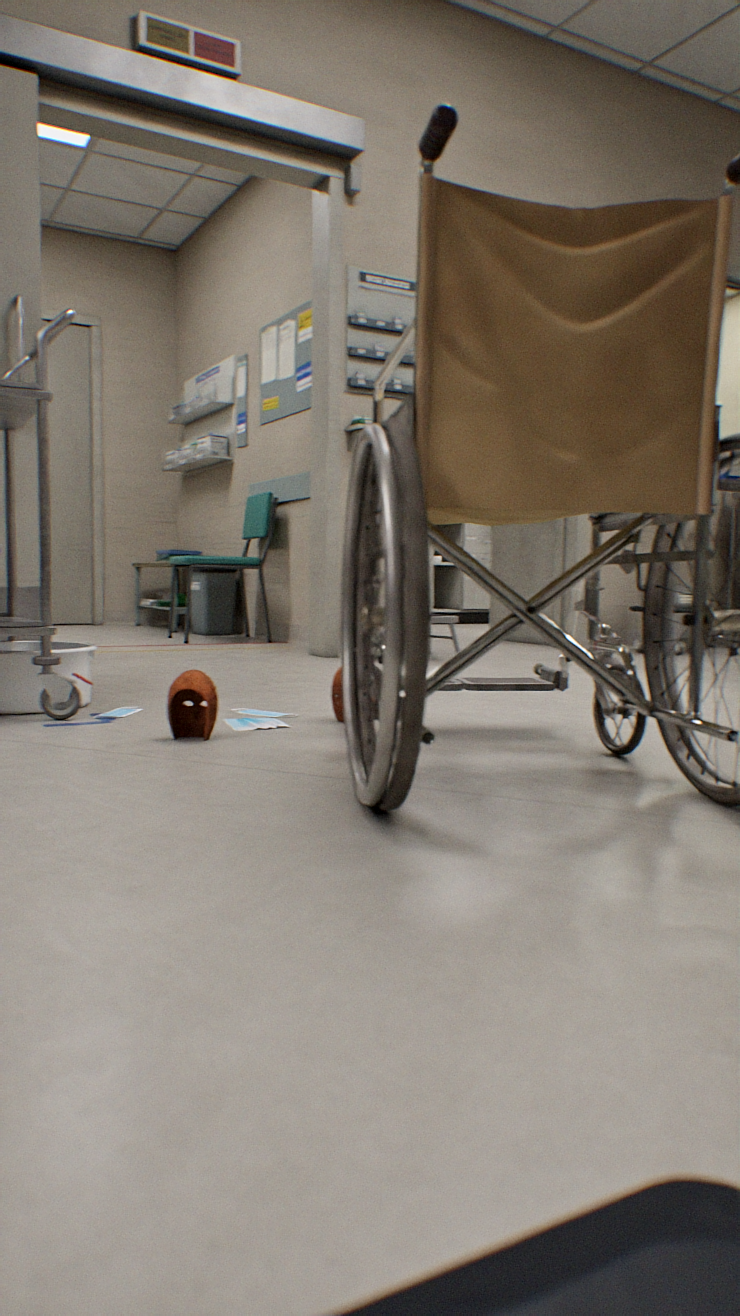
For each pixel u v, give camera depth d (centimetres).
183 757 187.5
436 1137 61.2
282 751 195.6
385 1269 49.4
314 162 402.7
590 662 168.6
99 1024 75.8
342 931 96.6
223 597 571.6
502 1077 68.7
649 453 148.9
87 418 657.4
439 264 140.9
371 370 425.2
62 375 646.7
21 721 229.7
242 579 553.4
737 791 147.8
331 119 392.8
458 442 145.1
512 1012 79.1
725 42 456.9
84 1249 50.5
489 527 765.4
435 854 124.1
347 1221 53.1
